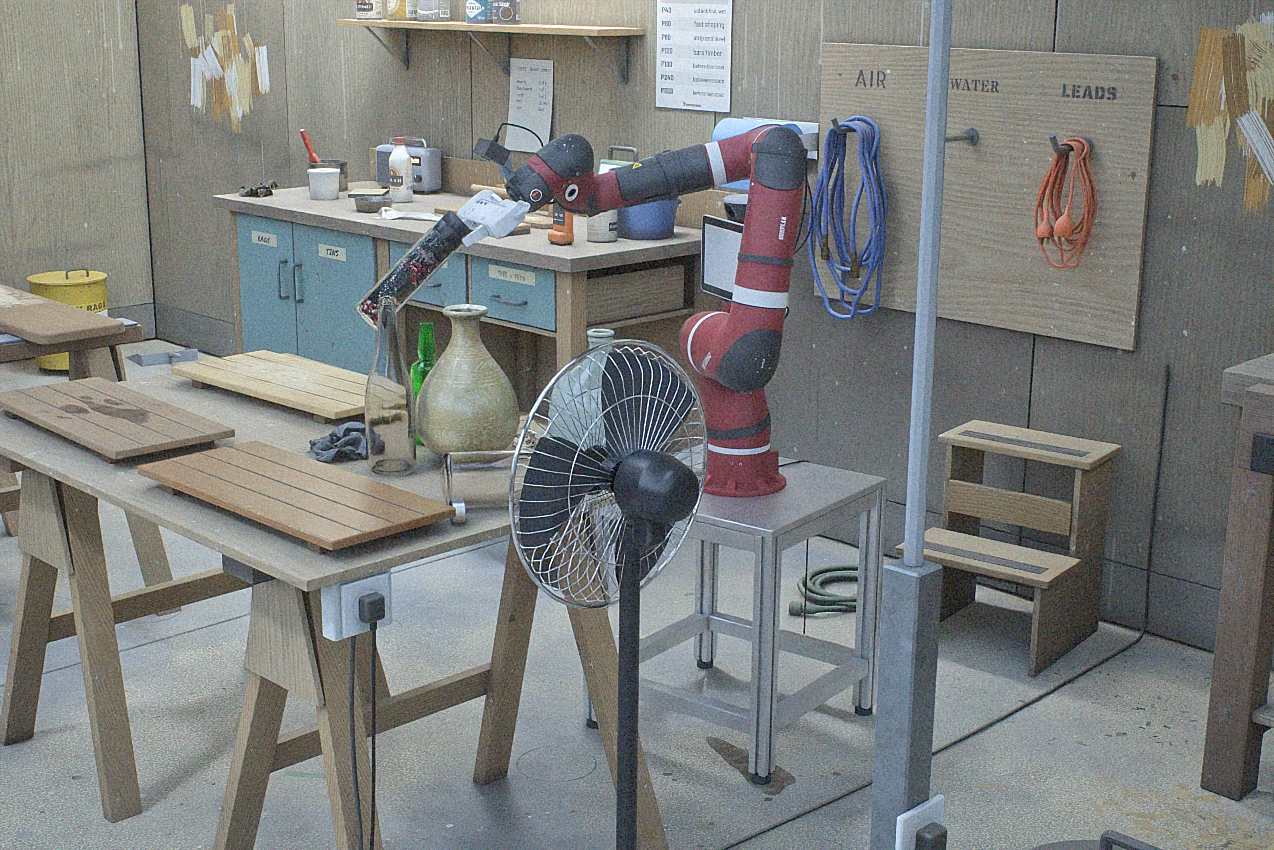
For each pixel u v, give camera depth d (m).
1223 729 3.375
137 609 3.699
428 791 3.403
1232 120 3.849
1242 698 3.334
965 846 3.202
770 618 3.345
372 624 2.529
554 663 4.046
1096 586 4.216
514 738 3.645
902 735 1.925
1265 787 3.444
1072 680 3.965
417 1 5.650
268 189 5.733
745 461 3.528
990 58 4.251
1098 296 4.151
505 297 4.799
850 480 3.632
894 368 4.664
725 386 3.500
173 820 3.274
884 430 4.726
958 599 4.386
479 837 3.223
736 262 3.452
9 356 4.126
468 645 4.150
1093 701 3.854
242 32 6.673
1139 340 4.115
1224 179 3.888
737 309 3.277
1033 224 4.246
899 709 1.922
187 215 7.214
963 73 4.316
